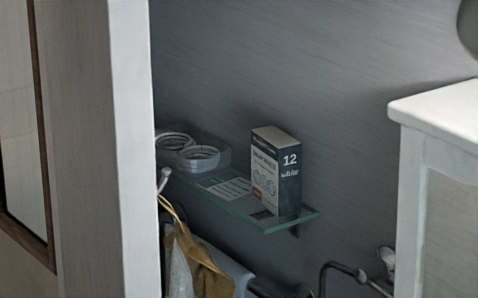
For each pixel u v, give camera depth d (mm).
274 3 1499
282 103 1537
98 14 1073
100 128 1164
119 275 1138
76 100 1403
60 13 1498
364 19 1360
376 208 1427
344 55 1407
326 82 1449
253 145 1531
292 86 1510
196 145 1679
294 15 1470
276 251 1636
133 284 1109
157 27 1758
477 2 1002
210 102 1685
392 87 1349
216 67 1649
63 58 1529
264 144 1502
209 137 1711
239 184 1603
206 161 1630
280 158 1478
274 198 1508
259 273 1687
